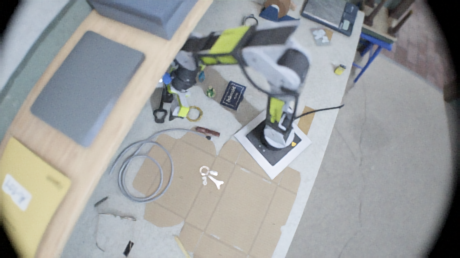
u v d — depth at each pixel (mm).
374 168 1474
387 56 1753
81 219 669
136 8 354
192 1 422
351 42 873
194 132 745
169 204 685
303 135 743
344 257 1307
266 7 848
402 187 1433
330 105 789
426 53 1784
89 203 684
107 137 359
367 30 1230
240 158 728
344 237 1344
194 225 668
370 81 1675
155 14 348
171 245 652
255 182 706
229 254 644
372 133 1549
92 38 399
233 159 727
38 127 364
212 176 711
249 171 716
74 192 332
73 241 647
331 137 1538
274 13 848
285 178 710
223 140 749
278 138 609
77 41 417
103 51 390
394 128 1561
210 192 696
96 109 356
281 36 314
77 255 635
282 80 357
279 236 659
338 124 1567
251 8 917
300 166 724
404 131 1555
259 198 692
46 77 393
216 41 426
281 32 320
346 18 884
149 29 406
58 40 400
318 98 796
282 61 349
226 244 652
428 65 1742
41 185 318
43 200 311
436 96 1650
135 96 381
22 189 310
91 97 362
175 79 574
